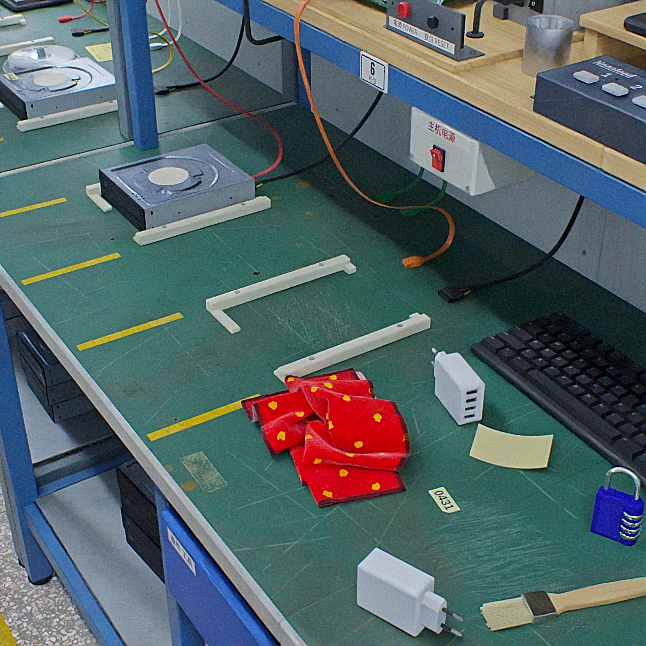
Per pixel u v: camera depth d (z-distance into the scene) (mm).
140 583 1722
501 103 943
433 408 1149
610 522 979
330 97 1760
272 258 1414
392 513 1017
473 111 980
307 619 911
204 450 1093
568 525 1003
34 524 1841
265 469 1069
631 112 827
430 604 872
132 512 1715
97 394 1177
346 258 1385
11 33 2158
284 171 1630
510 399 1162
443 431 1117
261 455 1086
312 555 972
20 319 2298
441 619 880
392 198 1552
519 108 926
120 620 1659
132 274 1380
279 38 1257
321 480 1040
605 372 1171
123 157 1673
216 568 1059
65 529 1822
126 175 1531
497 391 1174
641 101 832
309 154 1681
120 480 1704
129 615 1667
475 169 1008
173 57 2042
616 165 850
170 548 1133
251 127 1768
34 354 2030
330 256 1418
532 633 898
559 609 909
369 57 1087
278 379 1193
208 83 1931
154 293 1342
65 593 1970
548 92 893
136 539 1737
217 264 1401
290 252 1427
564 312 1305
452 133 1017
